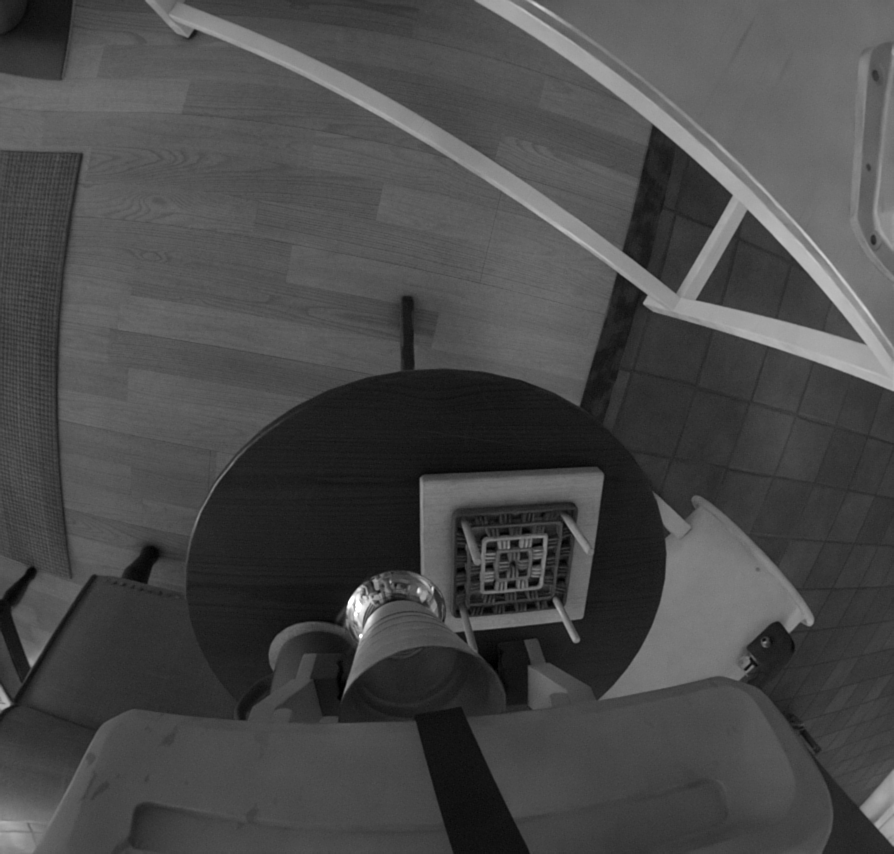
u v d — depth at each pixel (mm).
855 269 331
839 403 1140
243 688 463
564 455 430
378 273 893
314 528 418
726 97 278
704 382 1058
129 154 748
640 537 470
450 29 768
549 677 160
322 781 111
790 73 276
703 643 810
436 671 206
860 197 304
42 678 524
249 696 412
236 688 462
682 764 108
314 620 447
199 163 781
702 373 1050
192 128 757
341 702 153
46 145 700
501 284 931
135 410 898
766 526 1220
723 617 806
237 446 952
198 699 614
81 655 596
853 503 1263
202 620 431
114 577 788
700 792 100
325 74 658
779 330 606
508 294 939
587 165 882
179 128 752
